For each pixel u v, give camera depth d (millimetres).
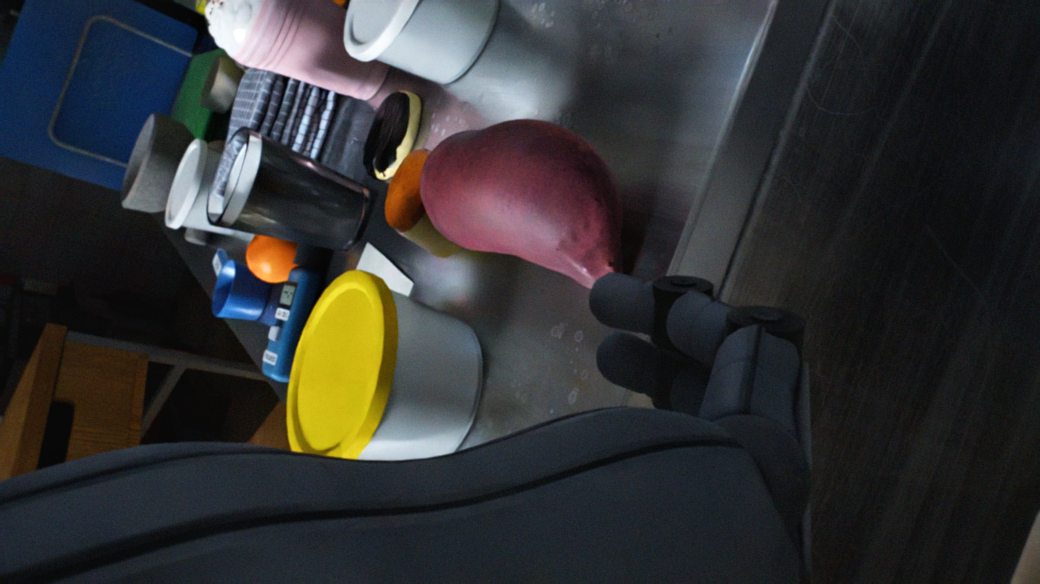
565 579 52
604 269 332
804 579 80
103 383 1327
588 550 54
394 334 363
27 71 1376
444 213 354
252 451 51
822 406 435
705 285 130
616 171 372
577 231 318
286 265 651
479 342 423
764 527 66
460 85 533
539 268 399
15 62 1362
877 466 504
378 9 505
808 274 391
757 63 324
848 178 392
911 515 564
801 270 385
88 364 1334
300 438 403
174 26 1505
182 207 822
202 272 963
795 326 107
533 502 55
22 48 1363
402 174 469
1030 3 474
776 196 356
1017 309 595
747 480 67
